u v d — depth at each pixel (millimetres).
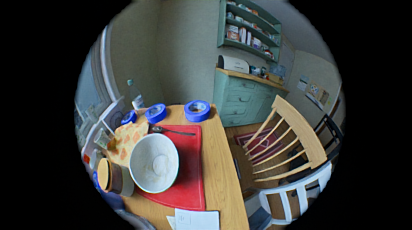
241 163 397
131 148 140
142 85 524
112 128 123
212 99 1341
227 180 131
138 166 85
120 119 197
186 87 1110
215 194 99
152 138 149
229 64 665
